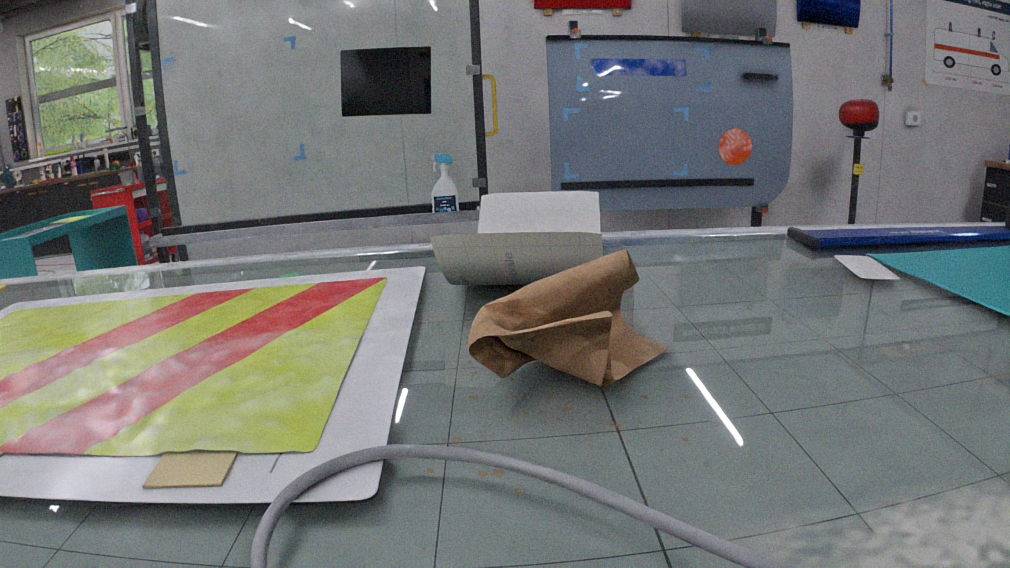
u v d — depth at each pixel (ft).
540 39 7.972
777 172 7.482
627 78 6.938
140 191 13.329
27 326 1.581
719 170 7.415
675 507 0.821
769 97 7.107
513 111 8.296
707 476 0.890
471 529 0.796
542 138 8.462
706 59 6.949
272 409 1.055
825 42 8.219
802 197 9.065
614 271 1.207
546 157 8.561
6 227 17.852
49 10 17.054
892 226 2.391
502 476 0.924
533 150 8.511
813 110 8.586
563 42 6.801
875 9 8.059
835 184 9.031
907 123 8.671
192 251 8.545
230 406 1.063
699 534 0.680
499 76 8.110
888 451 0.893
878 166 8.977
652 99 7.008
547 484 0.899
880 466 0.856
